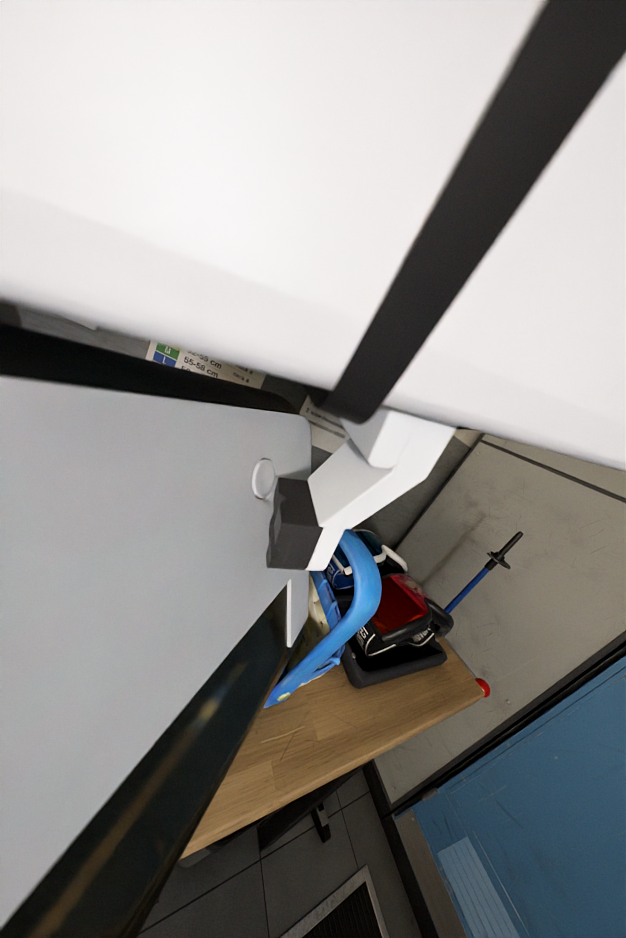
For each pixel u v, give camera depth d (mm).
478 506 828
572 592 601
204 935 528
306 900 628
